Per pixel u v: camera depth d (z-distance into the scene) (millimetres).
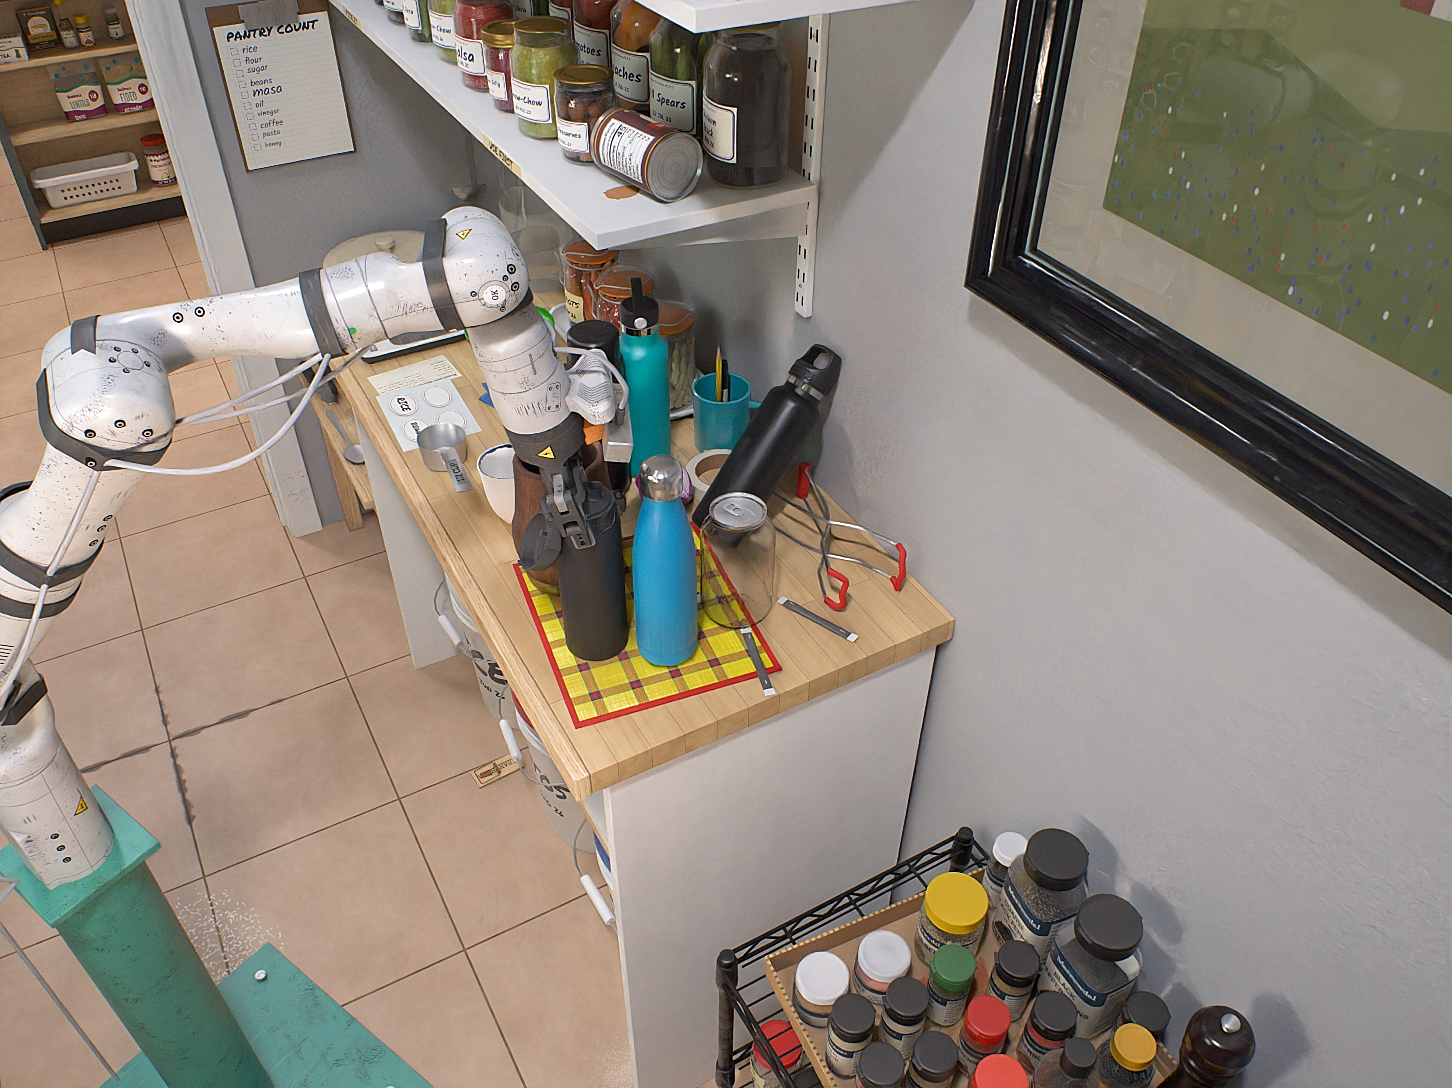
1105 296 969
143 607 2635
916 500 1367
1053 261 1014
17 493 946
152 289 3826
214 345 923
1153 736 1123
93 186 4043
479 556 1447
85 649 2528
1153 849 1178
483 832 2175
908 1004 1159
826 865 1588
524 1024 1884
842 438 1475
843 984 1221
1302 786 970
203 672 2481
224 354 940
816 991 1215
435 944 1993
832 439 1498
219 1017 1545
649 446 1535
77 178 3979
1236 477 930
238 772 2274
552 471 1105
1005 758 1374
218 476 3025
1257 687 981
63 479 884
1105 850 1253
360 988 1926
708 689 1274
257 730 2358
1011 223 1022
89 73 3886
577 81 1281
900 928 1343
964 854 1447
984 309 1144
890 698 1417
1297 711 950
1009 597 1263
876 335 1330
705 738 1253
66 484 889
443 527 1494
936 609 1384
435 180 2504
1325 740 933
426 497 1539
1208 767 1067
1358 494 802
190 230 4180
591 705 1253
